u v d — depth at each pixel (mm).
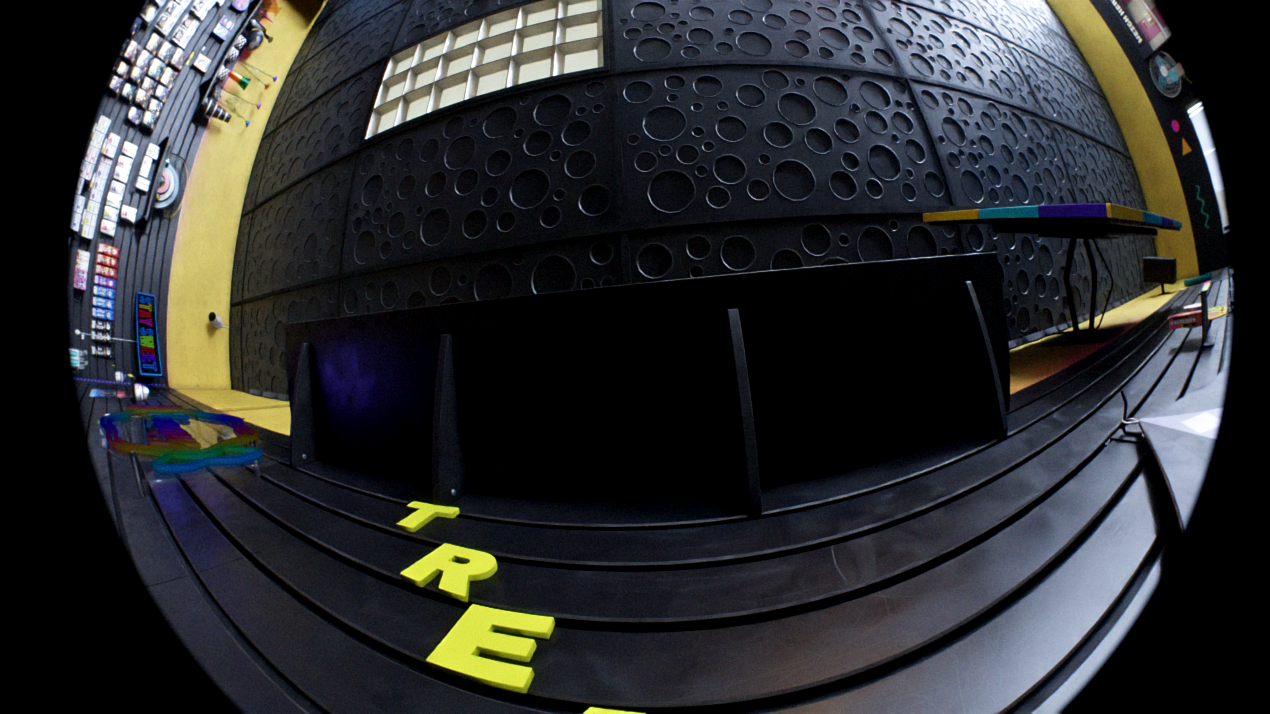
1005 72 1091
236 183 1275
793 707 81
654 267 1091
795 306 410
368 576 172
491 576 217
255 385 1183
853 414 388
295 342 463
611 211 1121
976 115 1072
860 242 1055
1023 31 1120
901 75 1112
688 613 177
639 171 1131
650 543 283
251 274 1282
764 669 113
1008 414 364
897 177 1068
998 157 1041
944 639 90
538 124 1184
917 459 341
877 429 382
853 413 388
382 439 427
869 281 407
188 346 872
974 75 1104
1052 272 955
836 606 151
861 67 1127
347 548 201
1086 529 77
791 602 169
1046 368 532
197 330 965
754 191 1100
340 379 445
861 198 1069
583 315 427
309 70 1470
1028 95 1068
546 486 404
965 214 745
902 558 175
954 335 387
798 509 314
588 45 1243
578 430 411
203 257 1032
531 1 1285
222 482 218
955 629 86
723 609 176
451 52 1291
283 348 1183
